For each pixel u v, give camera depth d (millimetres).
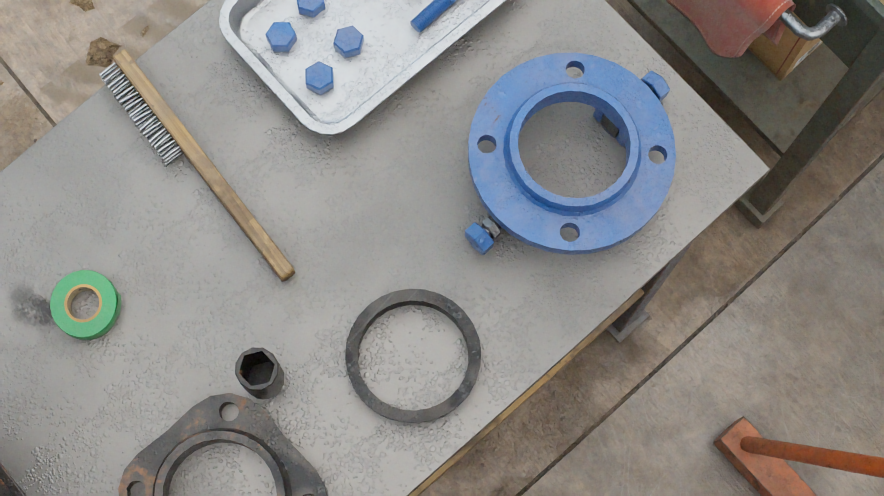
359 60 1621
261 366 1517
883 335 2423
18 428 1517
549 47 1632
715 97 2532
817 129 2027
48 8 2571
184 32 1635
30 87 2531
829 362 2411
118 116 1609
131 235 1573
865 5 1641
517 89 1549
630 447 2373
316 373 1535
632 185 1522
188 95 1615
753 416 2387
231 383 1532
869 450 2372
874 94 2312
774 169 2255
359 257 1568
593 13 1643
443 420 1523
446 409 1501
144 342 1543
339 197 1585
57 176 1590
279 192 1586
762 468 2305
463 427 1521
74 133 1603
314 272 1563
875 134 2516
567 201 1498
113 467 1508
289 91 1609
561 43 1633
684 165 1597
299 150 1599
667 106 1614
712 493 2354
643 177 1525
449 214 1581
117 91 1593
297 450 1495
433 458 1513
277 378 1460
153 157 1596
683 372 2406
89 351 1540
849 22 1756
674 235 1576
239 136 1603
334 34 1629
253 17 1634
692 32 2337
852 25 1755
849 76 1838
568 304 1556
